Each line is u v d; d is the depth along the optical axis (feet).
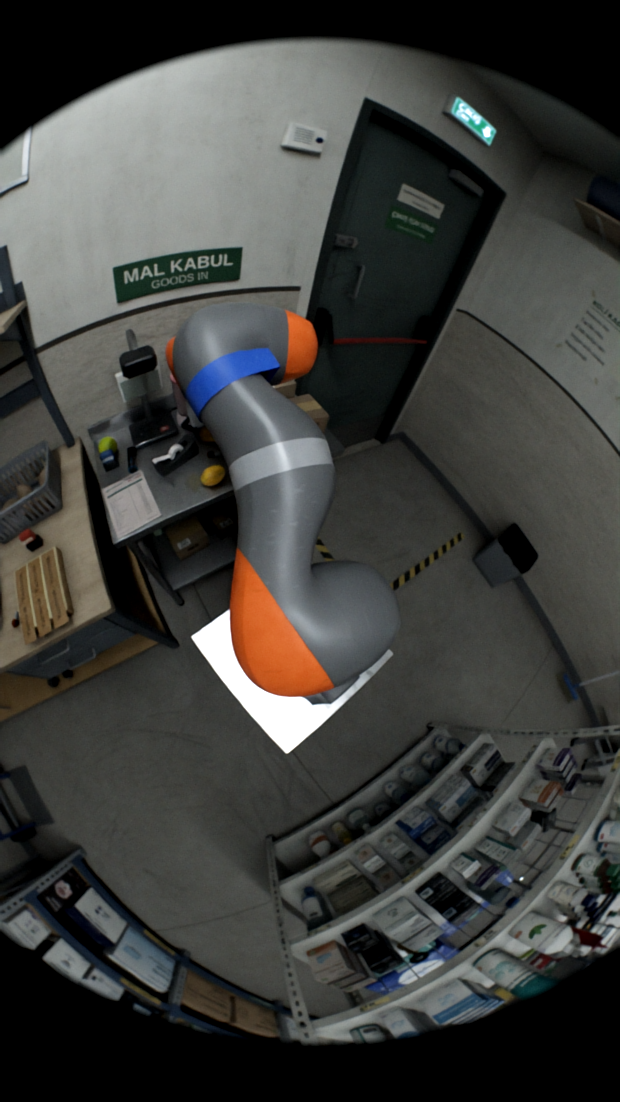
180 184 0.911
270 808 3.300
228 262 1.923
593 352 2.651
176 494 2.636
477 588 5.972
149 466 2.723
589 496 3.924
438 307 4.084
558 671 5.343
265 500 1.026
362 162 1.252
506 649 5.392
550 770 1.732
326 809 3.430
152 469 2.713
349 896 1.511
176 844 2.564
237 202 1.339
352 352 4.357
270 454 1.007
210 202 1.227
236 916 1.876
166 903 1.699
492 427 5.250
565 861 0.556
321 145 0.868
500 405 4.836
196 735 3.672
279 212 1.610
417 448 7.389
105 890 1.308
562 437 3.983
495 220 2.147
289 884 1.737
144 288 1.695
